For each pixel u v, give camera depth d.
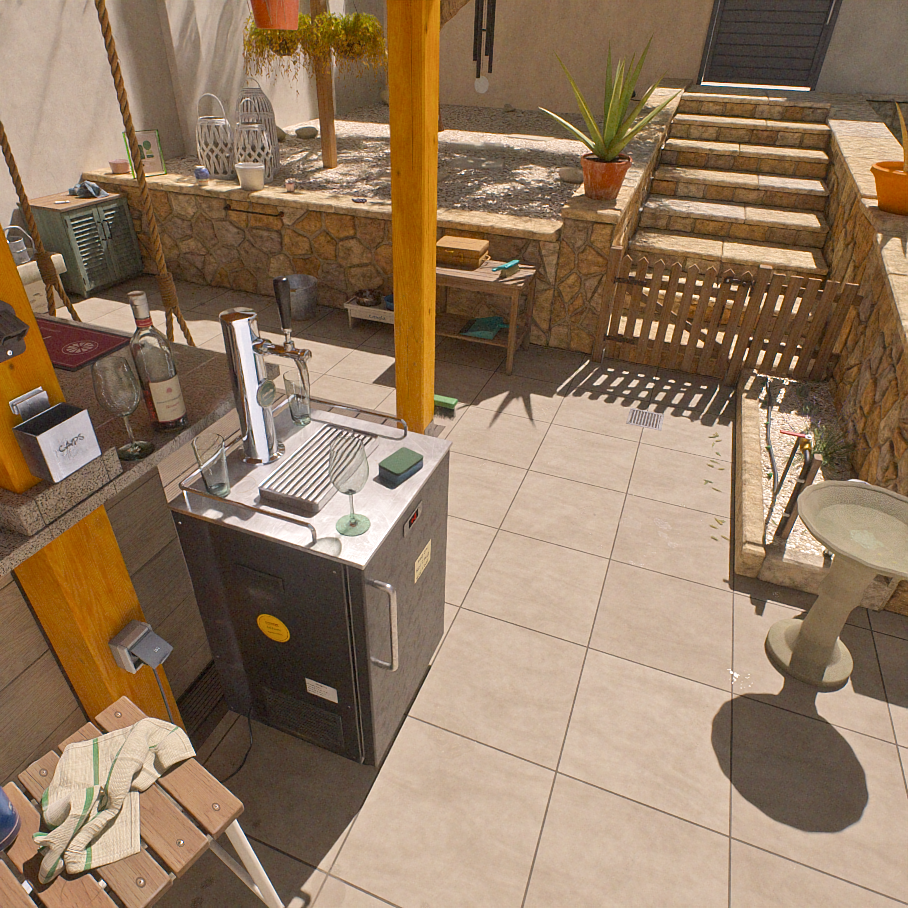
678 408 3.401
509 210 4.147
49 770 1.017
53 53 4.232
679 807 1.636
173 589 1.720
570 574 2.331
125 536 1.508
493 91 7.962
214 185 4.376
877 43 6.432
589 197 3.662
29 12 4.032
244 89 4.559
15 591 1.261
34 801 1.004
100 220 4.407
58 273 4.198
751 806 1.644
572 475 2.855
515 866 1.509
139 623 1.383
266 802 1.616
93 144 4.654
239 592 1.408
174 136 5.331
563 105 7.759
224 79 5.712
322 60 4.458
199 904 1.425
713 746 1.780
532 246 3.699
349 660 1.389
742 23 6.704
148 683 1.496
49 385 1.074
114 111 4.753
